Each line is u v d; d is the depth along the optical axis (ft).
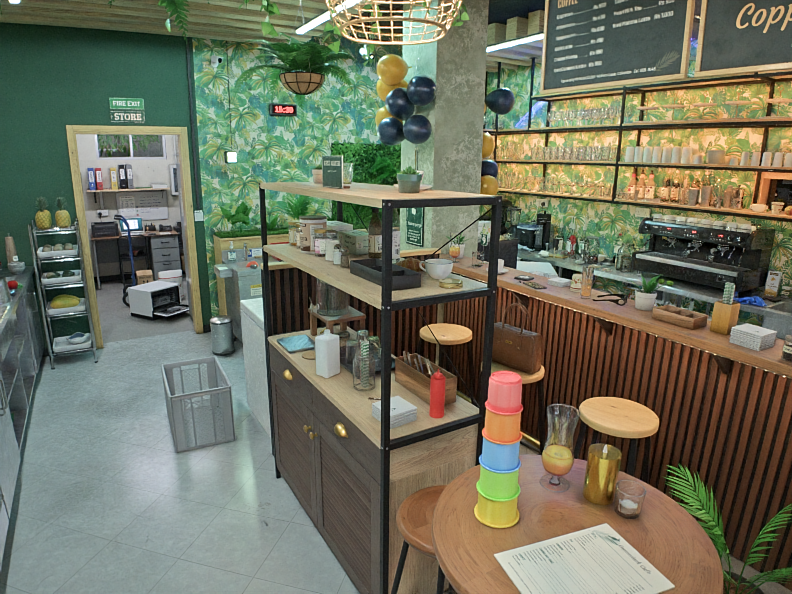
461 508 3.891
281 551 8.024
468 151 12.451
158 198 26.088
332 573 7.601
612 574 3.211
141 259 26.236
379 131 11.786
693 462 7.803
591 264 16.883
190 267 17.471
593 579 3.174
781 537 6.740
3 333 9.268
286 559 7.858
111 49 14.764
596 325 9.136
